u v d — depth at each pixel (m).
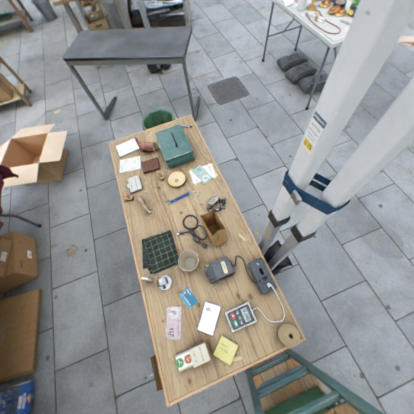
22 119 2.831
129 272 1.814
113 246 1.931
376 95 2.503
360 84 0.306
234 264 1.054
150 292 1.027
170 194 1.264
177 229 1.161
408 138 0.319
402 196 1.919
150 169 1.337
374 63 0.282
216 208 1.199
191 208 1.211
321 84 2.529
